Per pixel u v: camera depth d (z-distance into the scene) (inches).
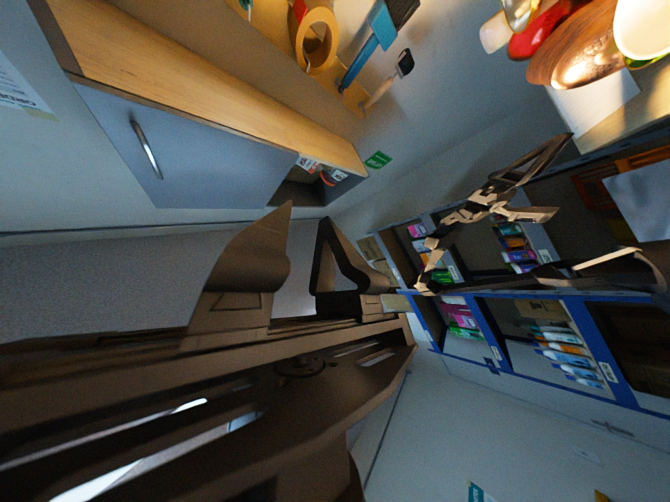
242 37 12.69
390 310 85.16
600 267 10.82
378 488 48.50
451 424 58.32
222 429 40.10
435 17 15.03
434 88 23.06
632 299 25.28
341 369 2.08
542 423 51.85
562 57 7.56
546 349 37.87
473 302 41.25
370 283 2.61
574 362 33.40
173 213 35.93
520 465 45.05
